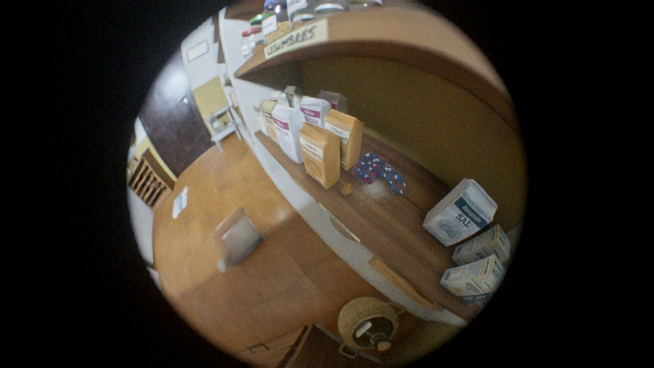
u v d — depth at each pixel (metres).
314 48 0.095
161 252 0.440
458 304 0.103
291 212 0.874
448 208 0.193
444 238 0.226
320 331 0.332
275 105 0.346
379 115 0.462
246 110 0.527
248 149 1.382
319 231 0.651
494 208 0.099
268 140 0.560
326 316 0.451
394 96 0.362
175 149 1.004
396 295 0.404
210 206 0.901
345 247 0.592
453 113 0.232
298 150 0.406
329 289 0.560
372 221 0.310
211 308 0.338
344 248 0.589
